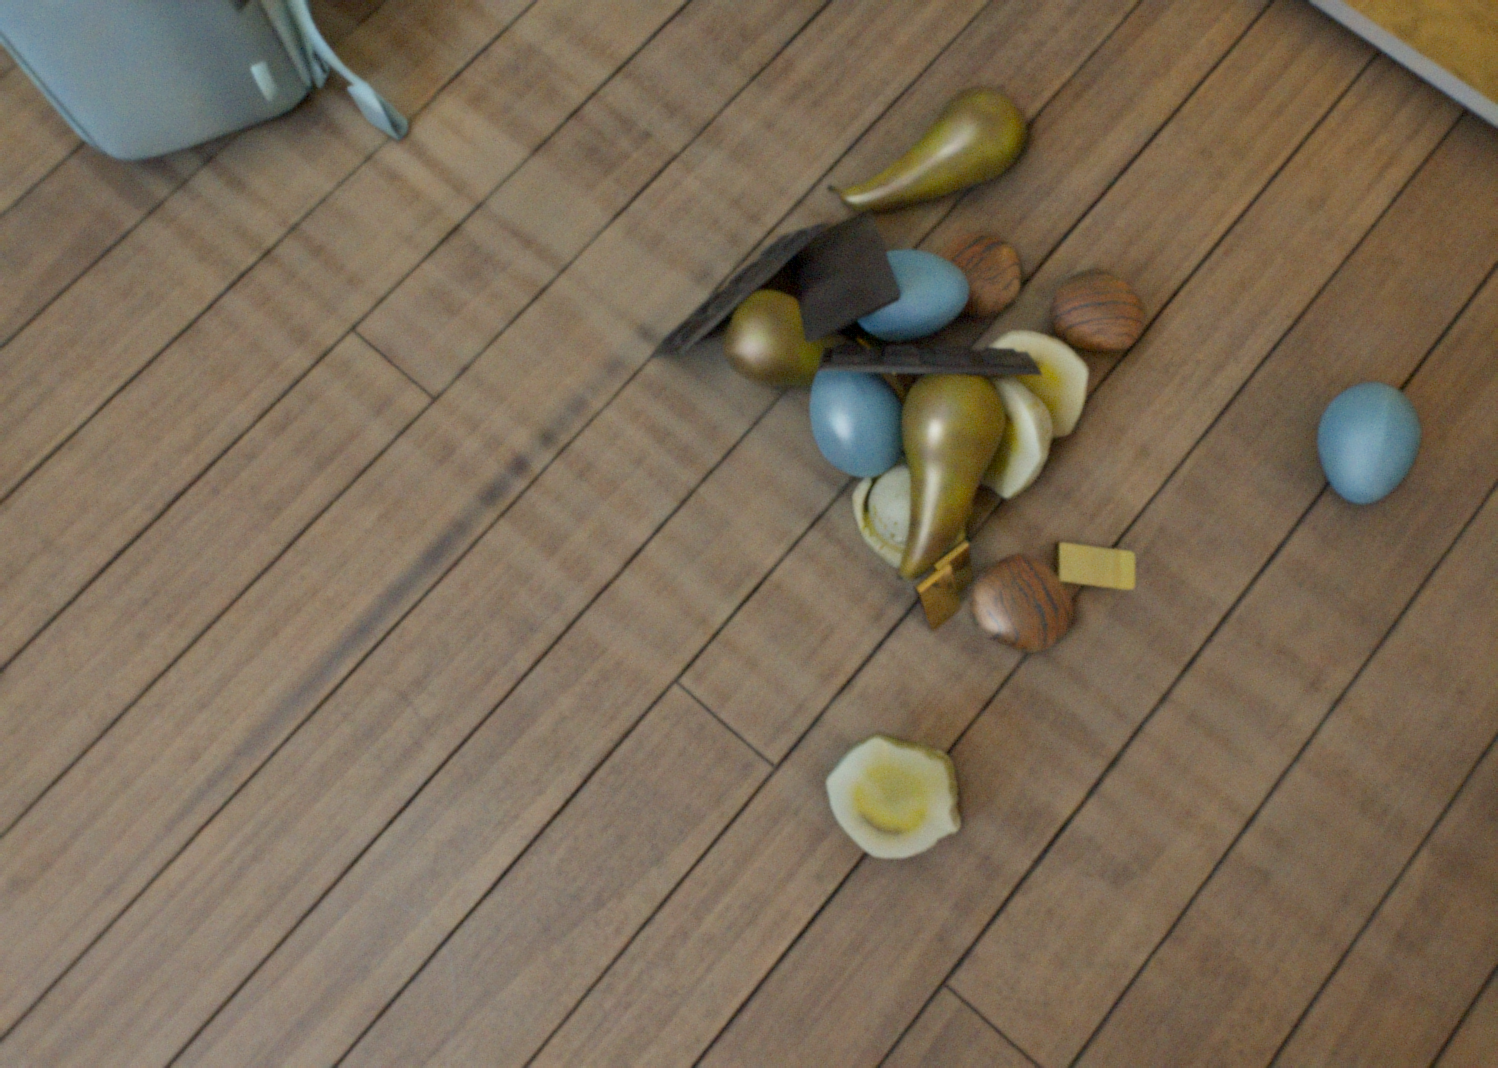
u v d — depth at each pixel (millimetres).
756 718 814
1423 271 899
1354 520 848
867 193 893
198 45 821
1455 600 833
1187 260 903
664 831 795
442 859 791
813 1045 760
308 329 893
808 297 840
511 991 769
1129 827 794
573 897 784
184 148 911
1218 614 831
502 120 939
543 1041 762
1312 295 895
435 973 773
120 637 832
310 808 801
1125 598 835
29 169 931
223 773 807
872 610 834
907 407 783
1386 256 903
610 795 802
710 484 859
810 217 915
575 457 865
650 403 876
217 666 827
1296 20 958
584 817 798
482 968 773
